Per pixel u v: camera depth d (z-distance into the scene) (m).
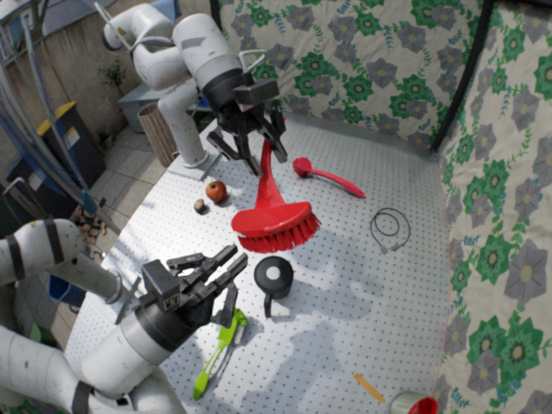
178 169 0.792
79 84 1.477
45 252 0.208
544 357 0.090
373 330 0.475
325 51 0.725
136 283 0.529
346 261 0.585
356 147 0.876
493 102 0.398
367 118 0.915
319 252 0.604
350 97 0.863
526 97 0.242
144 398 0.150
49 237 0.227
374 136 0.928
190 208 0.699
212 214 0.684
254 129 0.318
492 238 0.372
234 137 0.325
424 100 0.724
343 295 0.528
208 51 0.241
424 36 0.513
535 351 0.118
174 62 0.273
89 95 1.700
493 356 0.216
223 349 0.444
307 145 0.880
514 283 0.249
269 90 0.236
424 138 0.865
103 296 0.447
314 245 0.617
